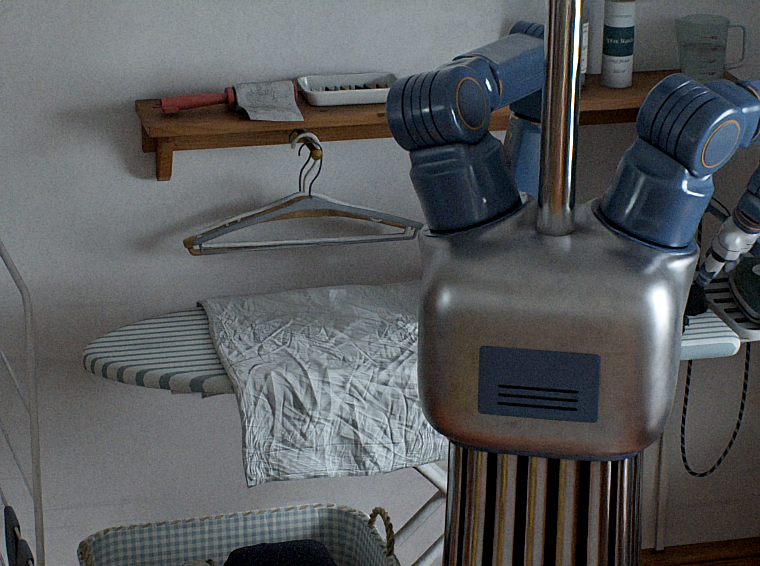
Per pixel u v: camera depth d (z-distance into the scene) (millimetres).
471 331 2999
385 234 4051
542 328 2977
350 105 3884
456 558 3190
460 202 3082
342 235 4092
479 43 4023
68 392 4073
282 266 4085
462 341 3008
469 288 2990
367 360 3615
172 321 3776
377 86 3959
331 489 4272
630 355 2974
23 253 3959
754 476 4491
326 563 3476
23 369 4036
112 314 4039
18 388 3520
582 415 3008
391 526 3449
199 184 3991
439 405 3058
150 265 4024
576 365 2983
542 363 2991
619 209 3059
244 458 3575
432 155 3091
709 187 3068
